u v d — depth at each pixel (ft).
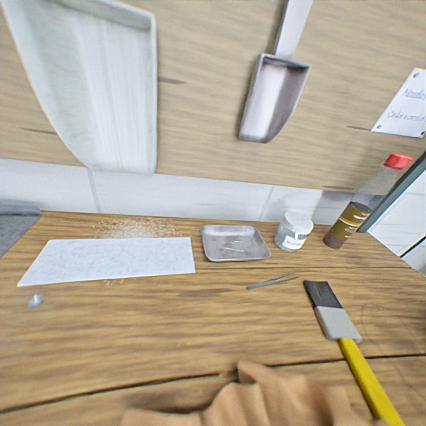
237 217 1.598
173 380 0.706
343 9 0.837
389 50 0.952
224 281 1.087
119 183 1.268
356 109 1.097
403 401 0.792
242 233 1.443
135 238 1.224
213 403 0.608
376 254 1.546
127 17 0.639
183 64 0.865
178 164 1.155
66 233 1.175
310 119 1.094
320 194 1.565
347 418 0.500
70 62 0.754
